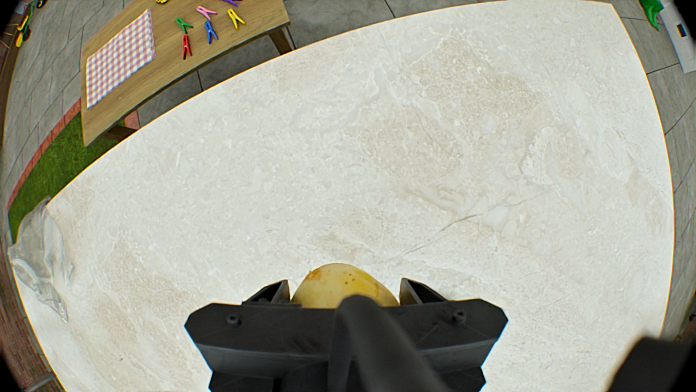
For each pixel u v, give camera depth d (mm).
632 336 312
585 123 307
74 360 356
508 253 318
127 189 332
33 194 1244
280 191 325
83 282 343
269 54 1153
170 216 331
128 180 332
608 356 316
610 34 296
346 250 324
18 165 1253
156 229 332
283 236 326
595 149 308
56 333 357
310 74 319
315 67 318
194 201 329
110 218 335
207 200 328
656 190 303
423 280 323
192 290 333
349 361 66
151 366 342
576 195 312
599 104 305
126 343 343
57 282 348
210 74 1165
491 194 316
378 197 321
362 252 324
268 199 325
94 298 343
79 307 346
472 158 316
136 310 339
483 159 315
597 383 318
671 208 300
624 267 311
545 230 315
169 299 335
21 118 1241
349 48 316
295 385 88
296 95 320
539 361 321
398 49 314
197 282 332
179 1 637
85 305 345
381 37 314
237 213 327
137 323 340
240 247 328
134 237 334
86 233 339
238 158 325
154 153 329
